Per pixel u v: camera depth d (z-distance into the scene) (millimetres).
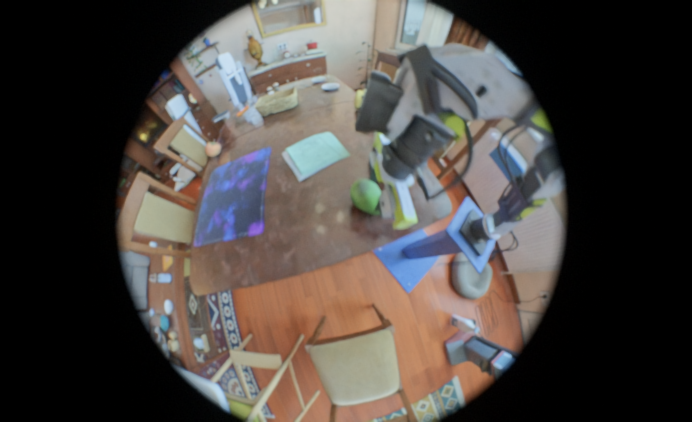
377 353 379
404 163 153
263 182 372
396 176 182
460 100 65
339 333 775
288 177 375
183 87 807
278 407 466
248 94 1137
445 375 522
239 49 894
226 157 453
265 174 385
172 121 1037
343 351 399
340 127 459
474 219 377
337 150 398
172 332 344
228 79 687
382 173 189
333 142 418
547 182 75
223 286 257
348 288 907
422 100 75
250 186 371
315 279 942
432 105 75
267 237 306
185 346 362
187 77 752
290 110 556
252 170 398
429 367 585
